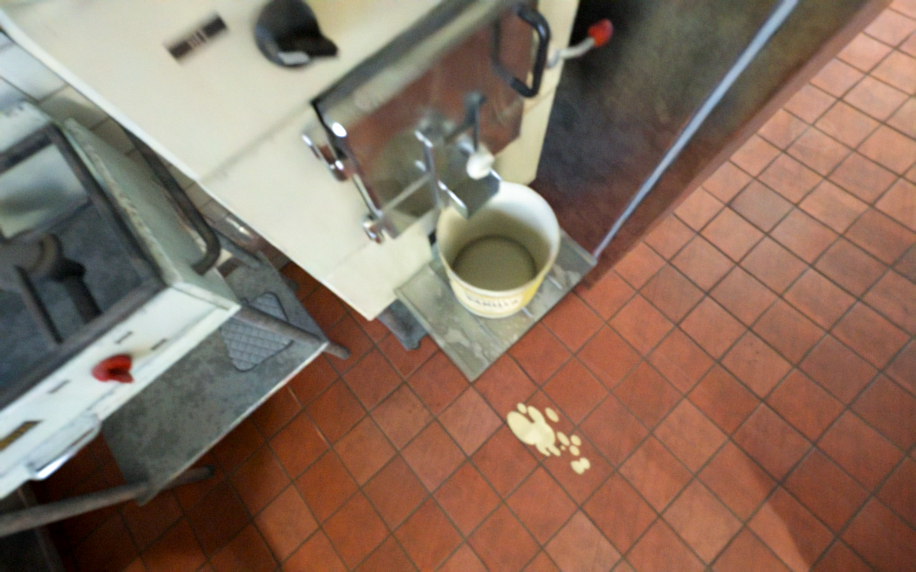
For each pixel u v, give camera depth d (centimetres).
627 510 114.8
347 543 118.1
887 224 134.5
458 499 119.3
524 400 126.5
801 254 133.6
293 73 28.5
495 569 113.0
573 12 48.0
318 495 122.8
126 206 59.6
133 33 20.9
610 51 62.2
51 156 67.1
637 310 132.3
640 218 84.2
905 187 137.9
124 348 56.6
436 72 34.3
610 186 84.8
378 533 118.2
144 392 110.7
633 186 79.1
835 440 116.3
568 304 134.9
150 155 69.3
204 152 28.1
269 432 129.9
